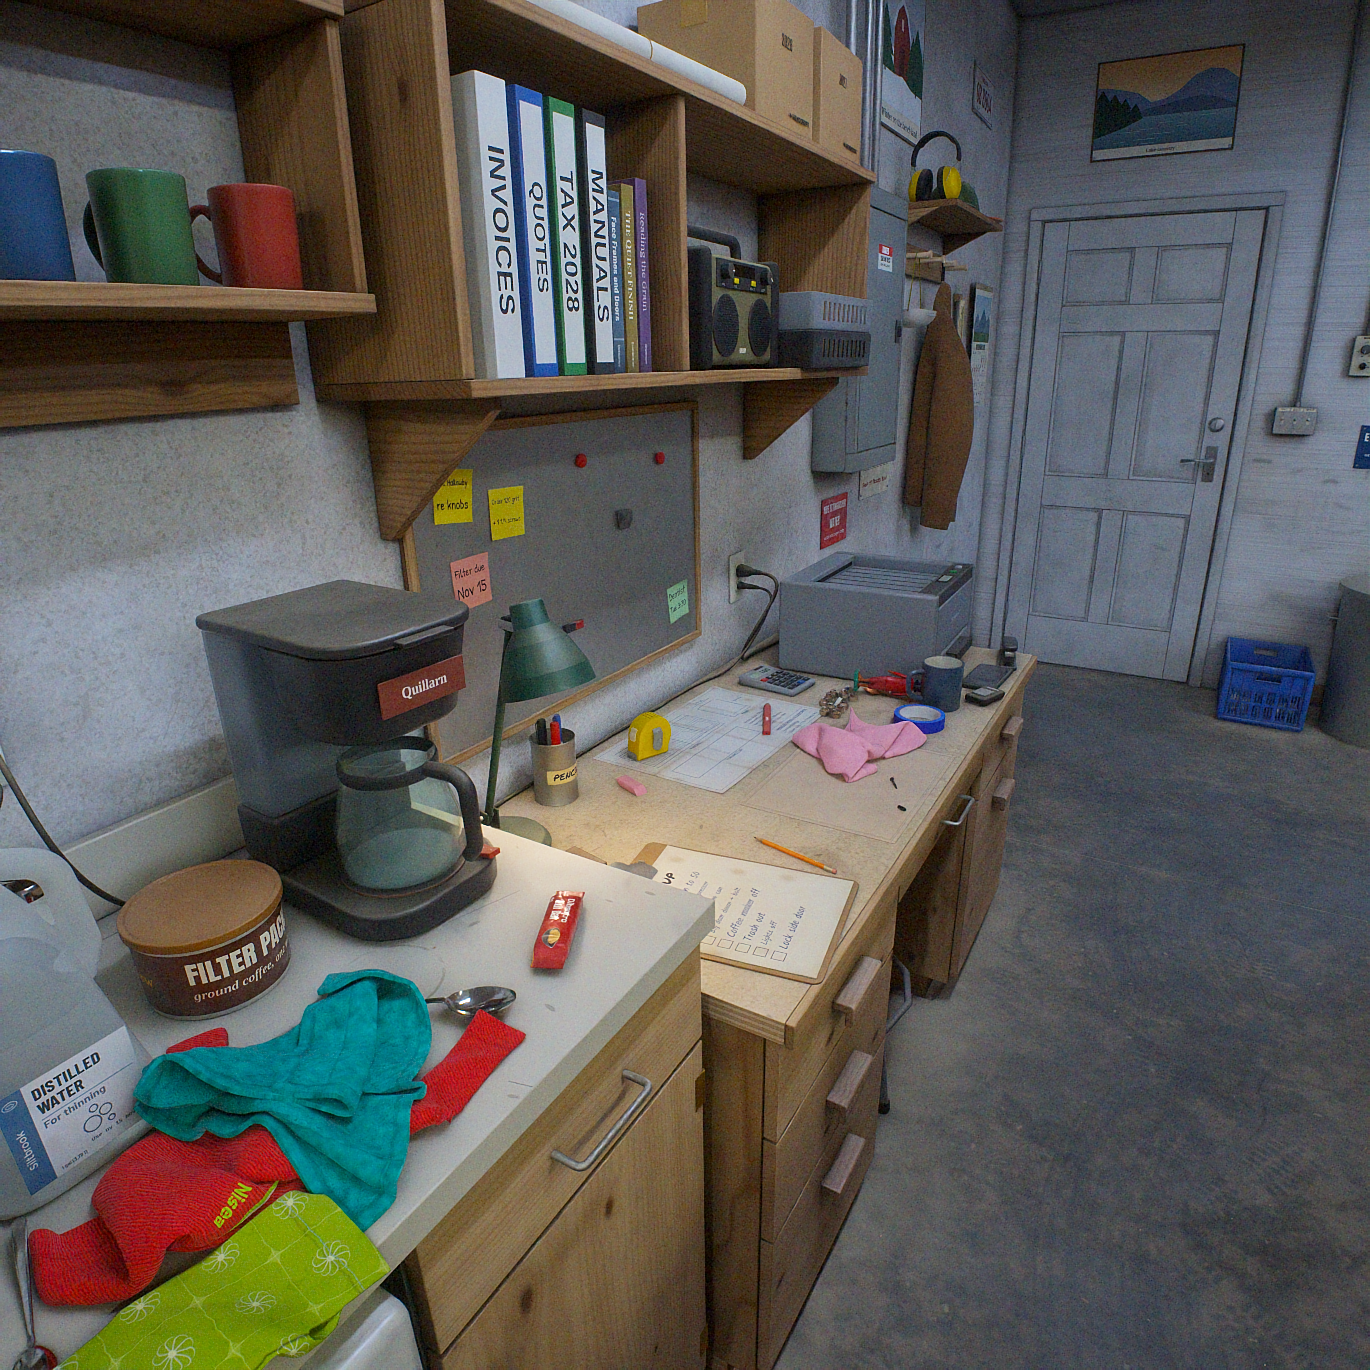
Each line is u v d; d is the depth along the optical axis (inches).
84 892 34.21
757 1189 41.76
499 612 53.49
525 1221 28.51
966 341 137.24
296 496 40.59
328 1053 26.36
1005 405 157.17
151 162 32.35
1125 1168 62.23
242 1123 23.72
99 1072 23.02
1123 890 95.84
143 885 36.35
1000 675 75.78
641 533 65.53
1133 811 112.57
